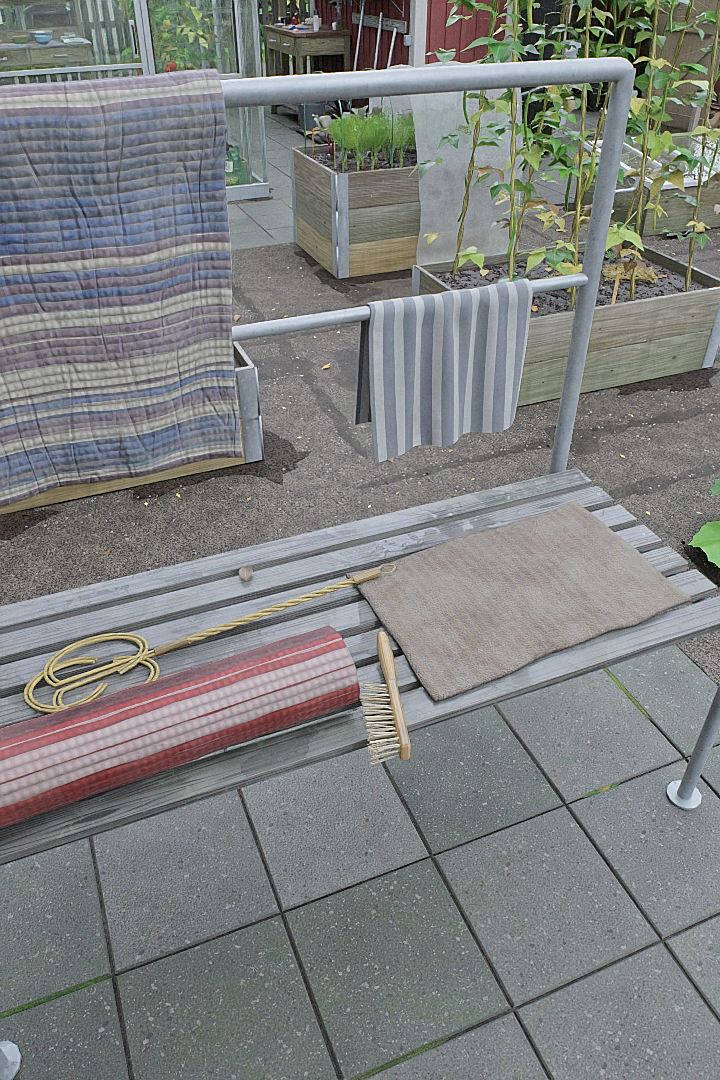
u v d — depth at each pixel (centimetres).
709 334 364.6
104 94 121.7
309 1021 151.0
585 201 585.3
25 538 274.2
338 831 183.3
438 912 167.9
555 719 209.0
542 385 344.6
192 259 139.6
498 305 170.7
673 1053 145.8
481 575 168.7
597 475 302.8
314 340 405.9
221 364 153.0
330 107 860.4
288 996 154.7
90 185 126.7
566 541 177.8
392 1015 151.7
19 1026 150.3
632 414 341.4
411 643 152.1
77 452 151.4
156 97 123.9
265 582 168.3
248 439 304.7
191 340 147.6
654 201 527.9
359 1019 151.2
